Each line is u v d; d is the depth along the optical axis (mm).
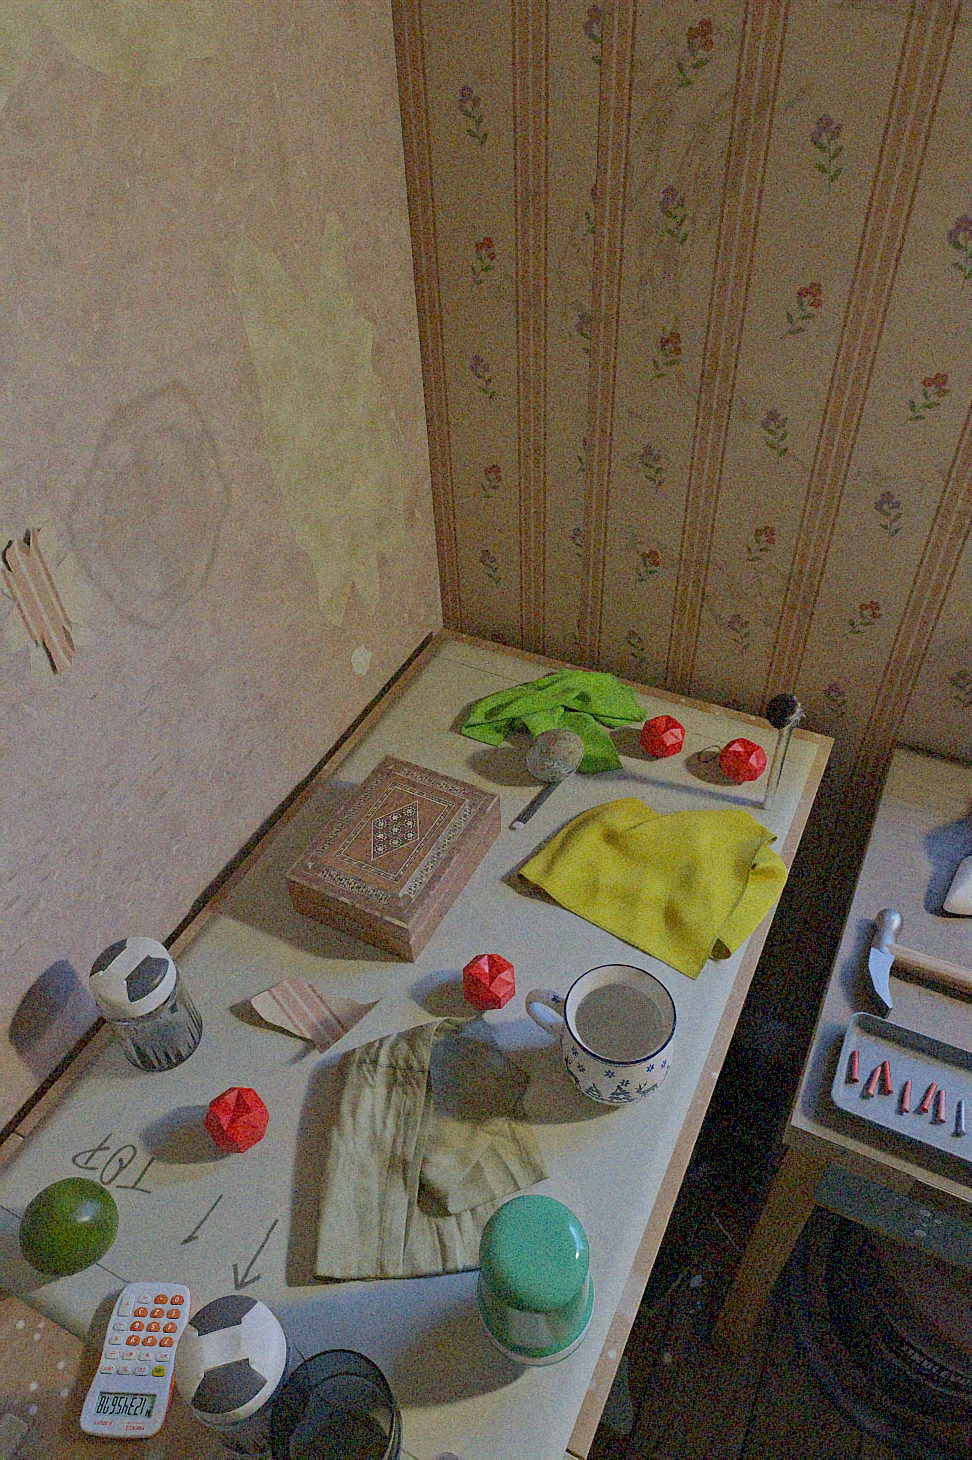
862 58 800
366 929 997
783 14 804
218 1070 920
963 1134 848
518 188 991
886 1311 1300
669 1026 836
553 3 872
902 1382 1359
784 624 1182
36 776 809
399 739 1239
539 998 879
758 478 1076
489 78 936
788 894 1490
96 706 849
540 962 995
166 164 749
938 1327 1195
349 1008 956
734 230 926
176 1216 825
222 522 929
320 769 1240
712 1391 1400
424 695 1298
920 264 875
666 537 1178
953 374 921
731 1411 1382
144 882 981
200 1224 820
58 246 685
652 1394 1400
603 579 1261
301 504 1036
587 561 1254
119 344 758
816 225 892
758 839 1079
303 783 1211
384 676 1325
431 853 1016
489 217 1023
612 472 1154
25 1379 742
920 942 999
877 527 1051
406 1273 785
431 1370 738
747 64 837
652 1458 1346
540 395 1131
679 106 880
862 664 1169
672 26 844
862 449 1005
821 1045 920
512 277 1054
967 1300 1192
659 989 860
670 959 991
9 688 758
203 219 798
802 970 1592
